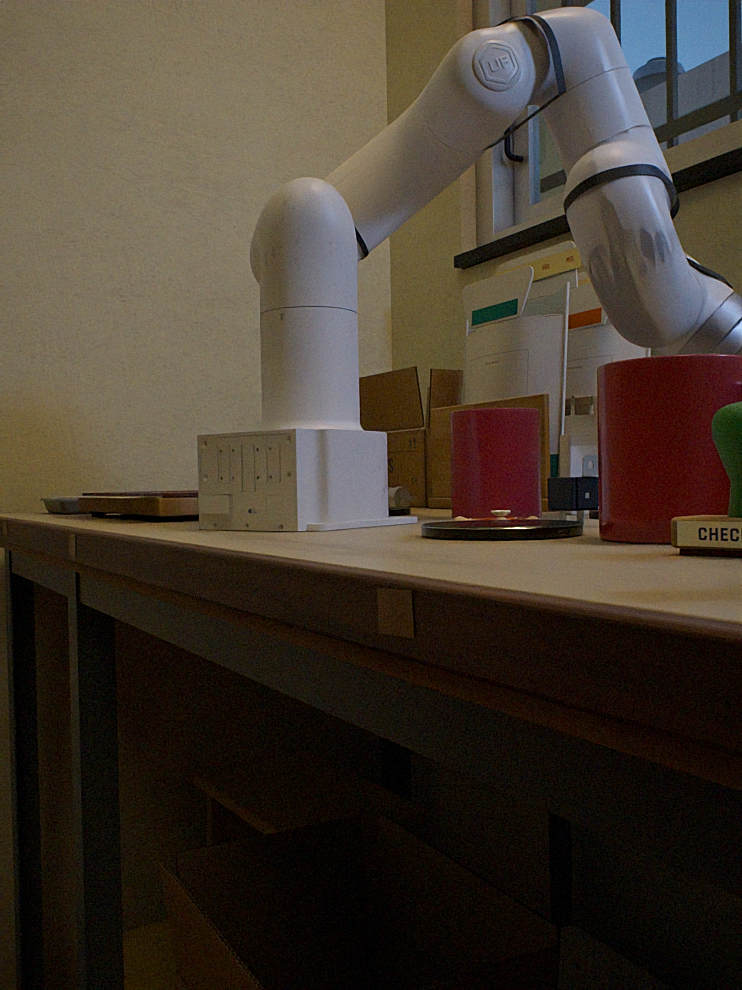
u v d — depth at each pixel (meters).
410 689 0.388
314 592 0.390
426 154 0.846
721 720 0.211
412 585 0.324
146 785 1.458
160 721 1.469
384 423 1.234
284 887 0.939
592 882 1.269
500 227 1.473
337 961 0.959
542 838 1.357
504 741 0.334
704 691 0.215
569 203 0.760
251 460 0.685
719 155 1.036
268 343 0.726
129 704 1.444
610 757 0.288
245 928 0.914
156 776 1.466
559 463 0.985
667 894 1.154
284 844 0.945
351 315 0.732
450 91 0.752
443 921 0.862
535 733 0.319
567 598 0.273
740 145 1.067
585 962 1.049
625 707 0.237
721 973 1.085
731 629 0.211
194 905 0.777
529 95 0.757
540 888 1.364
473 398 1.087
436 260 1.553
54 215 1.382
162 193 1.466
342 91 1.629
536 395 0.965
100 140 1.416
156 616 0.694
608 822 0.289
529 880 1.386
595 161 0.738
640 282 0.740
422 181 0.862
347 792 1.274
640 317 0.748
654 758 0.245
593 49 0.756
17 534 1.022
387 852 0.961
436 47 1.536
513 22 0.755
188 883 0.895
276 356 0.719
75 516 1.120
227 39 1.519
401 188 0.858
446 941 0.856
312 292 0.710
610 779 0.288
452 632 0.303
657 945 1.170
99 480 1.418
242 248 1.535
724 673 0.210
